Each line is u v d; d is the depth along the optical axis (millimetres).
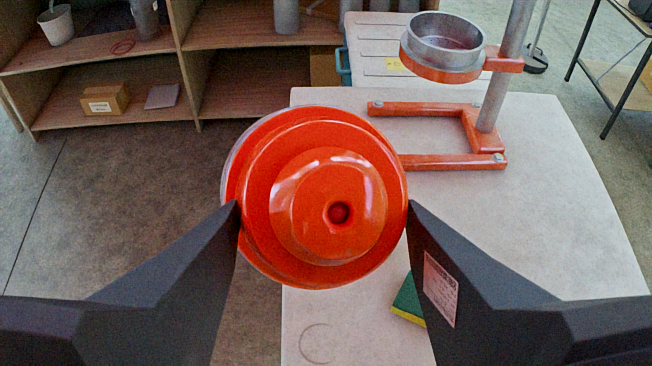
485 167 681
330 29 1599
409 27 563
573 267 566
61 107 1869
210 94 1904
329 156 107
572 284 547
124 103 1834
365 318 522
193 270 90
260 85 1948
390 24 1267
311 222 92
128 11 1765
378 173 112
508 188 666
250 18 1659
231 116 1816
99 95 1747
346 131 116
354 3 1701
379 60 1133
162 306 75
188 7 1580
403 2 1785
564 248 588
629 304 51
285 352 491
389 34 1229
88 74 2051
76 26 1713
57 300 60
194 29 1610
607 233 605
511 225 618
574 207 641
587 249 586
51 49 1584
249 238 114
